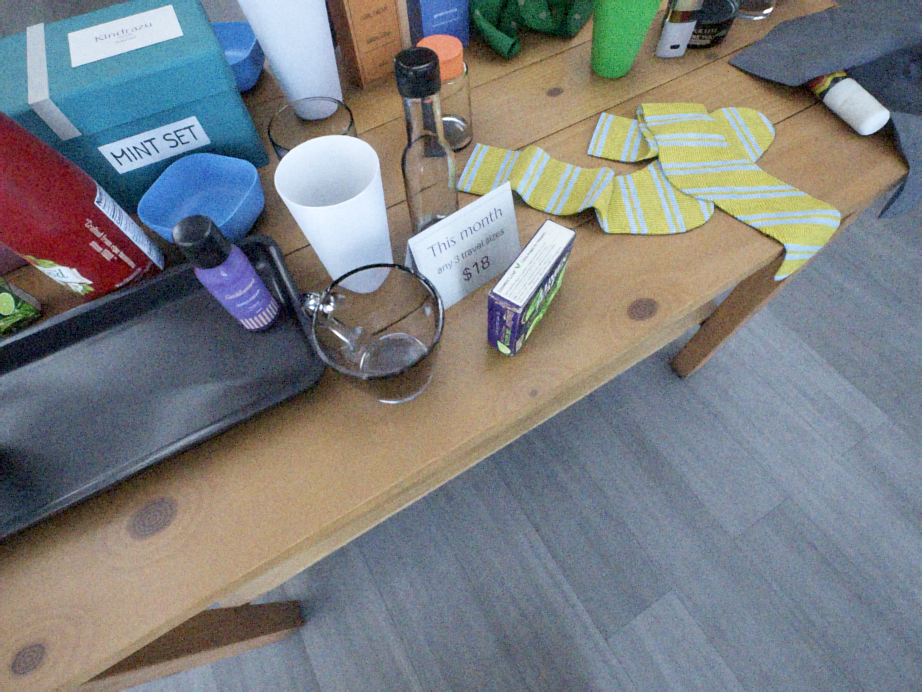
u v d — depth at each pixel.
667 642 0.902
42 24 0.420
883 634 0.892
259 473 0.336
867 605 0.917
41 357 0.385
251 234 0.451
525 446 1.107
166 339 0.392
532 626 0.926
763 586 0.941
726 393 1.148
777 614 0.917
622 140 0.490
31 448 0.349
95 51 0.392
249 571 0.305
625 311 0.389
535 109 0.526
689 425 1.113
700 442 1.091
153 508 0.327
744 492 1.032
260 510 0.323
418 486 0.840
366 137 0.515
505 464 1.088
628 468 1.070
